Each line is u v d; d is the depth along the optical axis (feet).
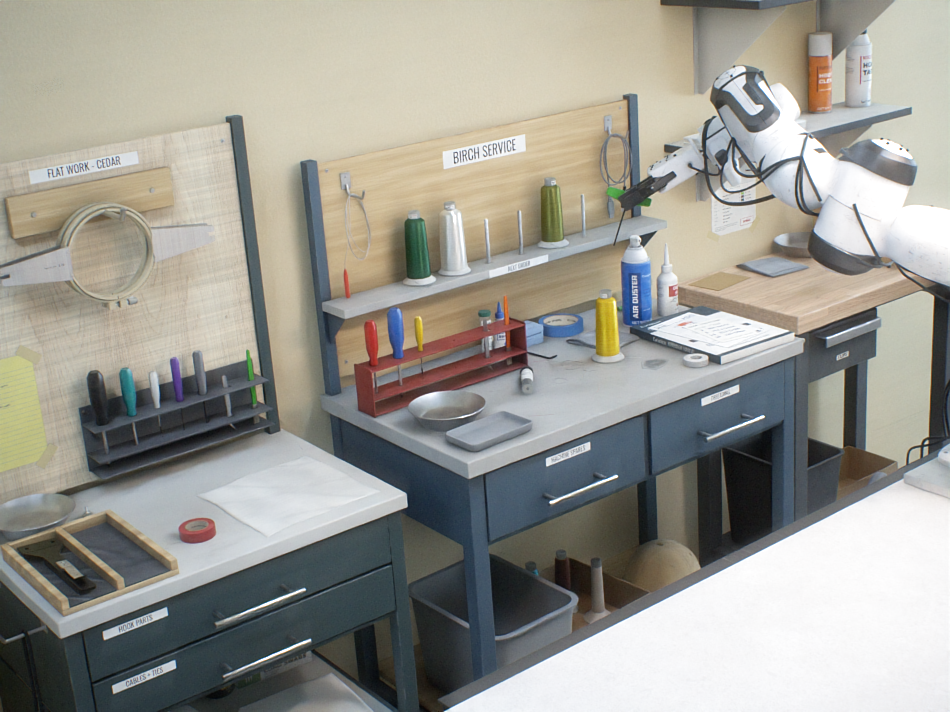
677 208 11.336
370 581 8.303
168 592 7.450
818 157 7.381
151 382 8.562
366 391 9.080
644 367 9.612
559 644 6.627
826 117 11.638
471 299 10.088
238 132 8.668
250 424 9.072
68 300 8.260
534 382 9.488
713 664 6.355
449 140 9.668
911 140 12.989
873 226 7.212
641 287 10.301
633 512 11.804
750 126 7.841
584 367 9.695
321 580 8.084
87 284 8.310
